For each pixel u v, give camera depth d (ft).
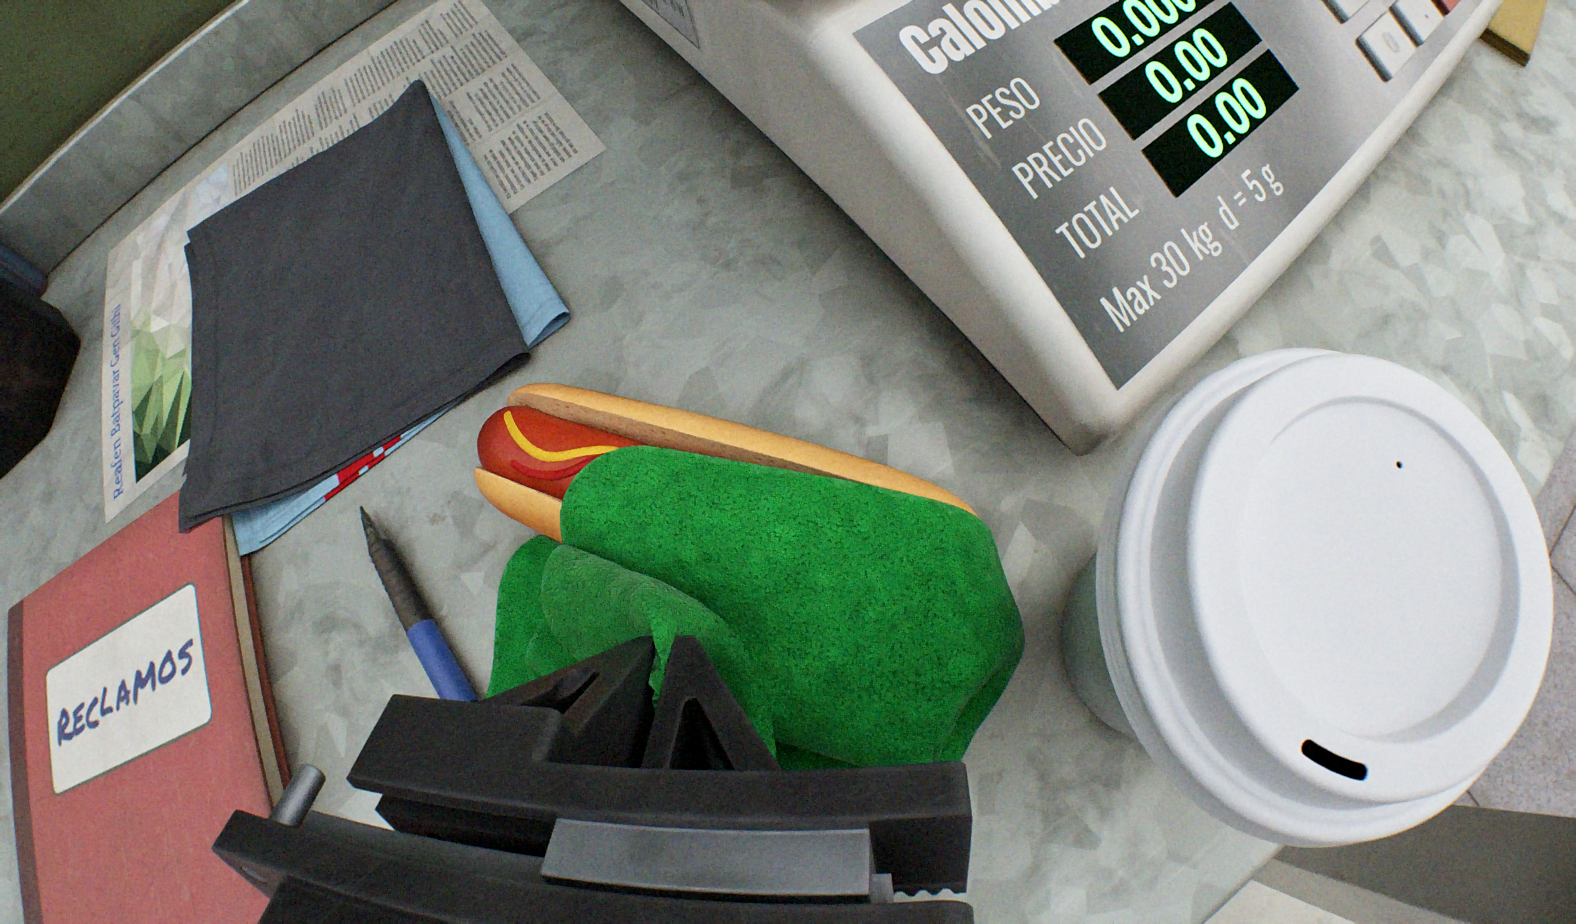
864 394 0.687
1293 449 0.279
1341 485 0.264
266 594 0.718
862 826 0.223
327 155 1.042
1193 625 0.254
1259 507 0.276
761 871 0.217
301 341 0.866
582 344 0.793
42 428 0.958
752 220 0.827
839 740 0.443
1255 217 0.510
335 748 0.610
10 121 1.040
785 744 0.520
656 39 1.050
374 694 0.634
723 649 0.477
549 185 0.935
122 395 0.958
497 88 1.082
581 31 1.110
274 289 0.934
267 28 1.228
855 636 0.479
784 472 0.553
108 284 1.135
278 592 0.717
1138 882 0.412
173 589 0.688
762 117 0.760
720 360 0.743
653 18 0.898
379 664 0.650
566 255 0.865
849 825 0.224
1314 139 0.526
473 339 0.799
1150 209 0.511
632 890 0.222
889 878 0.217
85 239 1.261
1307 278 0.623
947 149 0.522
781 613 0.507
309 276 0.927
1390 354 0.557
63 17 0.994
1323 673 0.235
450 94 1.108
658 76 1.001
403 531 0.723
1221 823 0.415
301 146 1.158
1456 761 0.181
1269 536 0.269
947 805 0.217
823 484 0.540
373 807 0.572
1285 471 0.277
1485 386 0.505
